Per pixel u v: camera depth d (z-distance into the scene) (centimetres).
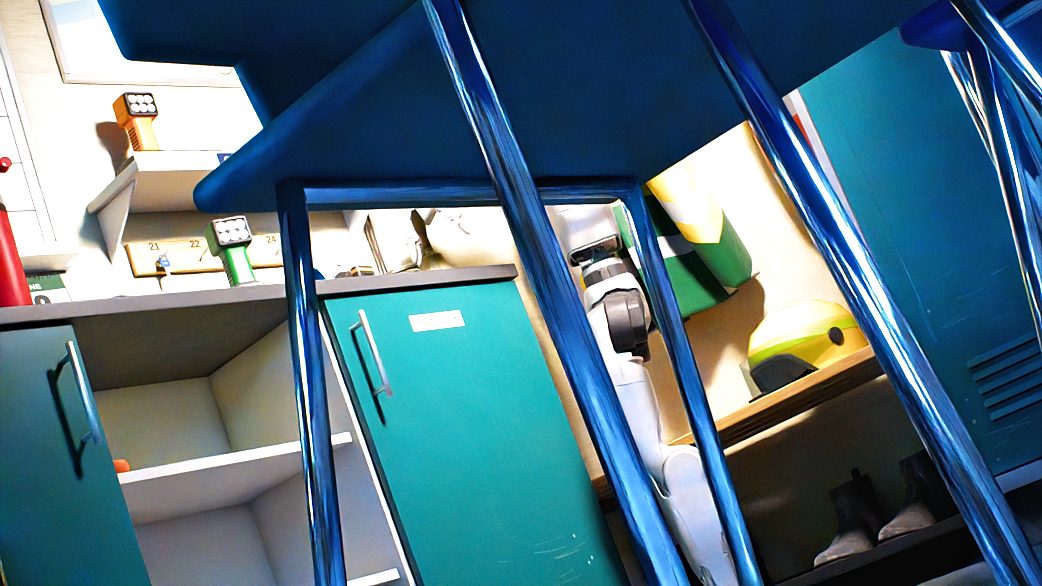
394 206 104.2
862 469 328.8
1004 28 98.6
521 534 288.4
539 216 68.3
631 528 68.1
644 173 118.4
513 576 282.4
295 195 91.7
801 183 66.3
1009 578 58.3
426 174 100.4
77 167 305.8
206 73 339.7
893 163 263.9
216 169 91.2
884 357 62.9
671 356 117.7
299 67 108.1
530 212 68.3
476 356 301.0
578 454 308.7
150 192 303.1
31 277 263.5
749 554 117.1
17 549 218.9
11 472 223.5
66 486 228.7
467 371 297.5
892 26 106.0
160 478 246.7
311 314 90.2
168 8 102.3
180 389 298.5
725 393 351.9
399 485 273.4
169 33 100.9
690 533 286.9
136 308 249.9
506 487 291.1
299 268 90.6
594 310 292.7
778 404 300.5
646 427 285.9
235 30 105.6
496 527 284.9
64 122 308.3
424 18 79.4
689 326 357.6
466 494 283.4
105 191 298.0
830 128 271.9
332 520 87.6
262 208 95.2
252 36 106.5
